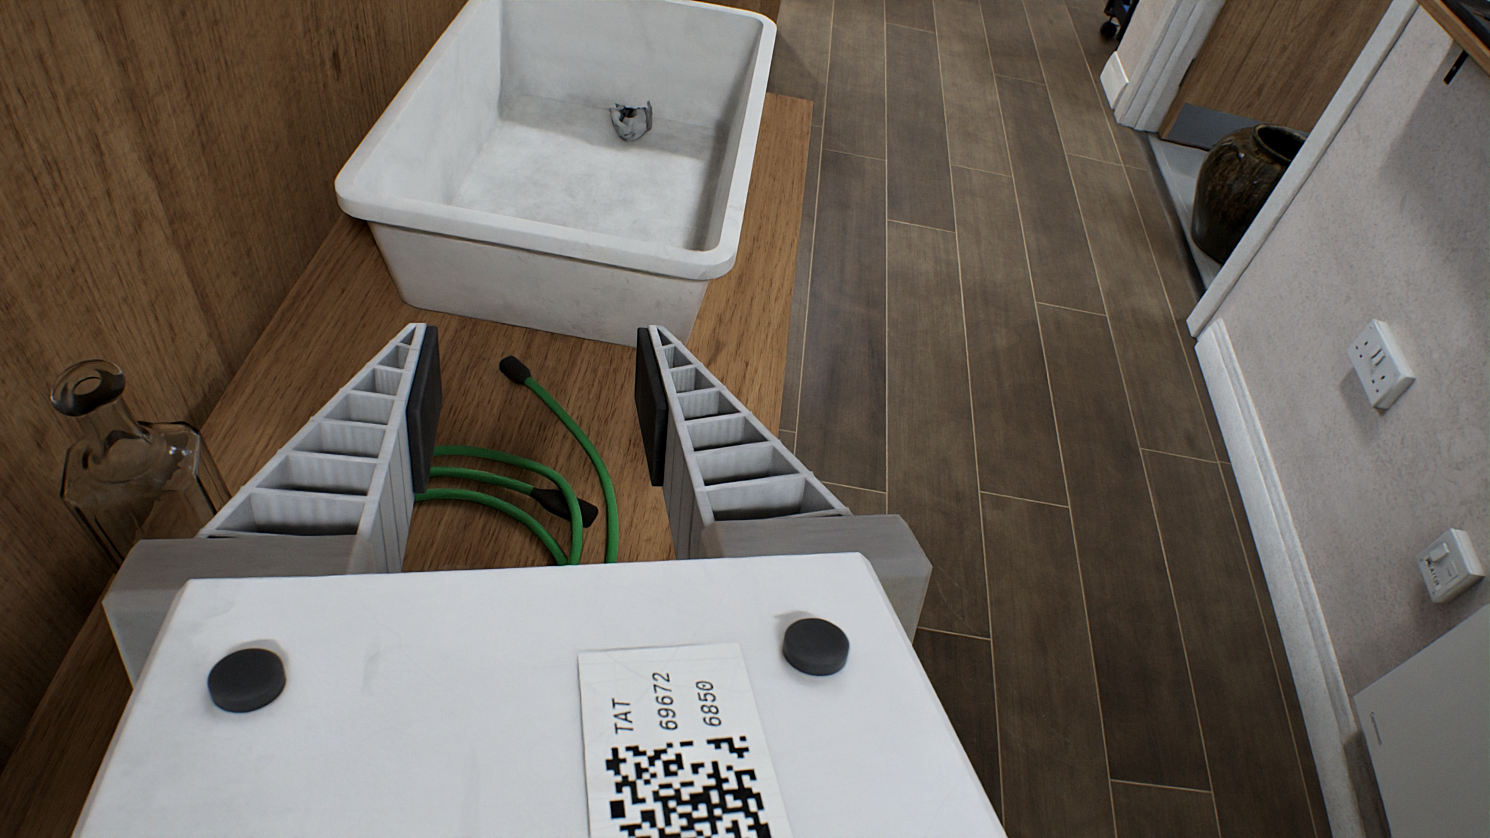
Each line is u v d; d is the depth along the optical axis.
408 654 0.076
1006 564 1.689
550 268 0.583
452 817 0.063
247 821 0.060
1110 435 1.955
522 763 0.067
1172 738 1.496
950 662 1.538
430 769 0.066
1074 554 1.727
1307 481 1.700
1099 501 1.825
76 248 0.425
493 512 0.538
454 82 0.693
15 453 0.406
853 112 2.706
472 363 0.613
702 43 0.795
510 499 0.546
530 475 0.559
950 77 2.952
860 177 2.479
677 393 0.147
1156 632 1.634
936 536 1.710
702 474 0.132
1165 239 2.503
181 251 0.520
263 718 0.068
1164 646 1.617
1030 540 1.735
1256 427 1.893
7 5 0.344
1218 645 1.633
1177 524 1.814
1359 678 1.452
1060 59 3.182
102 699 0.429
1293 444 1.765
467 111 0.726
